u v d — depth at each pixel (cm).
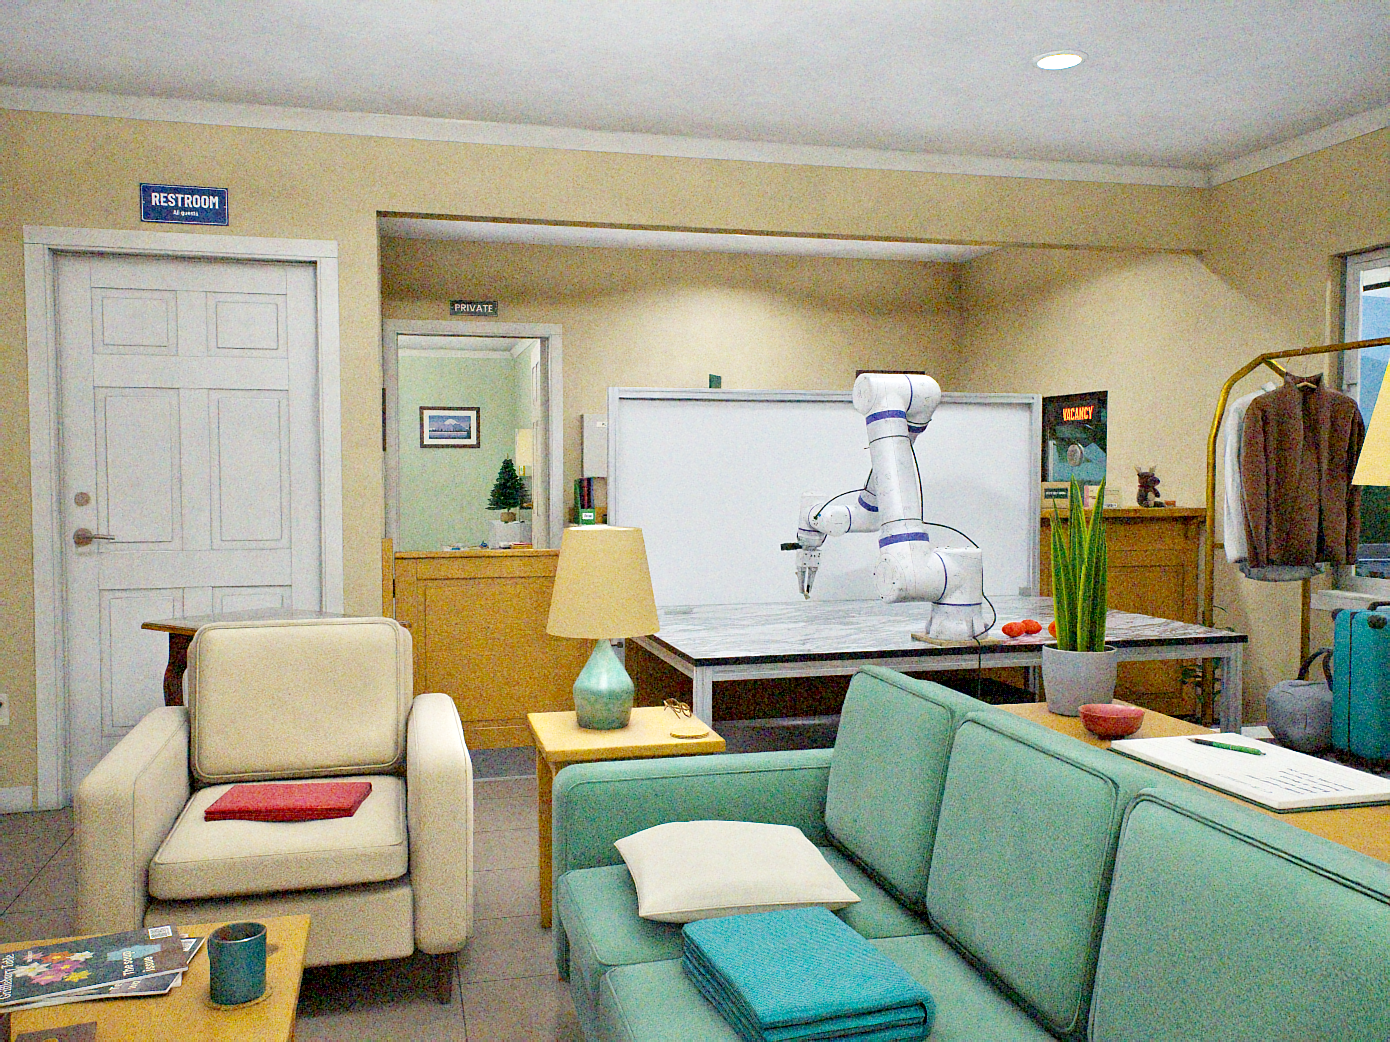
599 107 448.4
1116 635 397.1
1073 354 662.0
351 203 461.7
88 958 196.9
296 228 457.3
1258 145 506.7
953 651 371.2
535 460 794.1
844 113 456.4
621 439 473.1
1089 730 226.1
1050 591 543.7
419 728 306.6
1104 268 633.0
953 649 371.2
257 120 450.7
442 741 289.1
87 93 433.1
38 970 192.6
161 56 396.0
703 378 750.6
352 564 467.6
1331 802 181.1
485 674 484.0
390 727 325.9
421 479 1210.8
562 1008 280.5
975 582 377.1
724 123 469.1
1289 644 506.9
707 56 393.1
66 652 450.5
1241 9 356.6
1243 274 531.4
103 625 455.3
